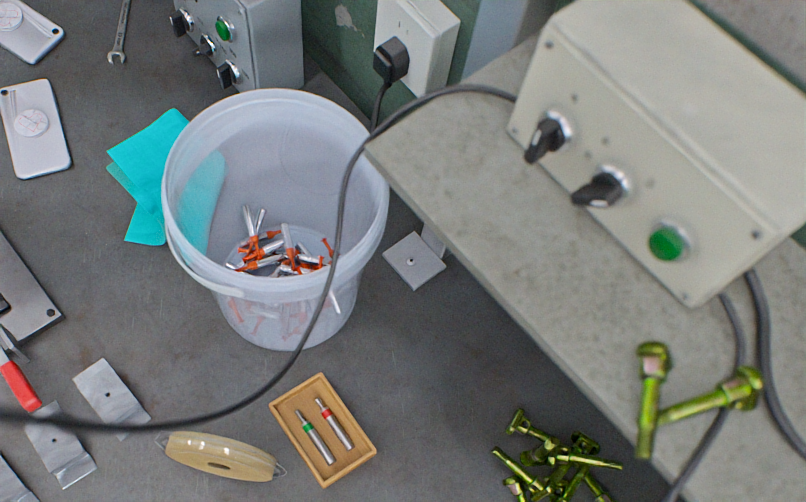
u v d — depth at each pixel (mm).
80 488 708
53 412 716
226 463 631
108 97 861
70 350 755
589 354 428
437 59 688
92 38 889
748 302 441
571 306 438
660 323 435
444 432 734
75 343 758
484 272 444
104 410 718
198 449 604
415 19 663
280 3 736
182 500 706
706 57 384
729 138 368
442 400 745
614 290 442
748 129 370
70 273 784
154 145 837
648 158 389
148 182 814
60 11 901
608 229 451
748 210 358
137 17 901
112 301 775
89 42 887
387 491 713
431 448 728
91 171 827
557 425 739
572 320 435
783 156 365
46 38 878
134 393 741
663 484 721
